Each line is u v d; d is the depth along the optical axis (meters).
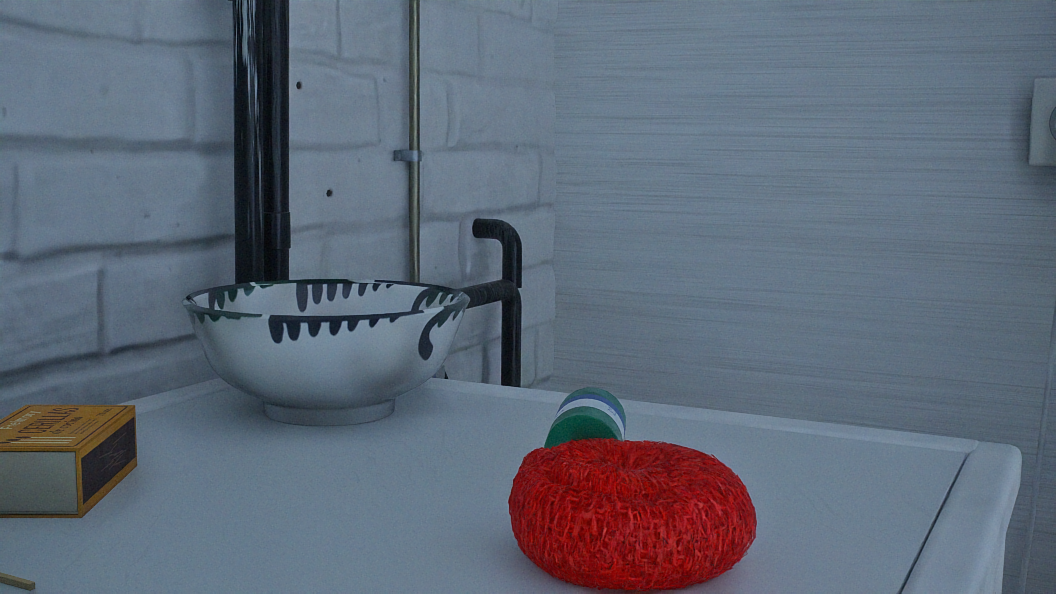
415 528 0.471
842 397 1.341
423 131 1.179
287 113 0.899
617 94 1.415
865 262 1.312
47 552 0.439
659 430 0.635
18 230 0.752
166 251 0.878
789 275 1.351
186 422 0.638
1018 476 0.590
